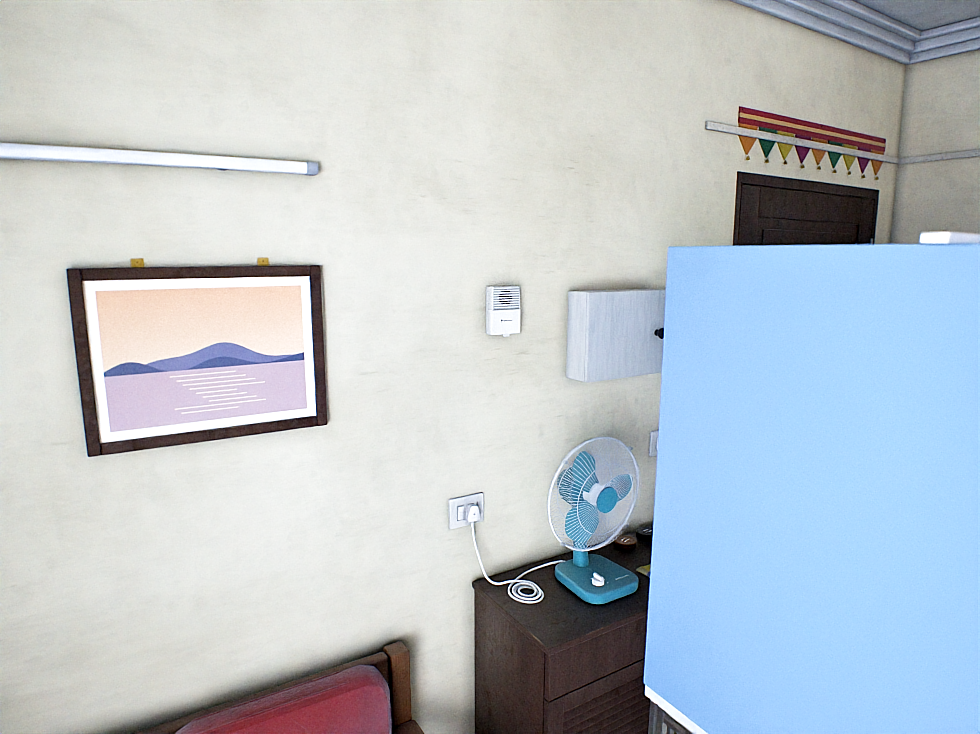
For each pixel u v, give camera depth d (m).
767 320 1.070
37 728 1.264
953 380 0.829
